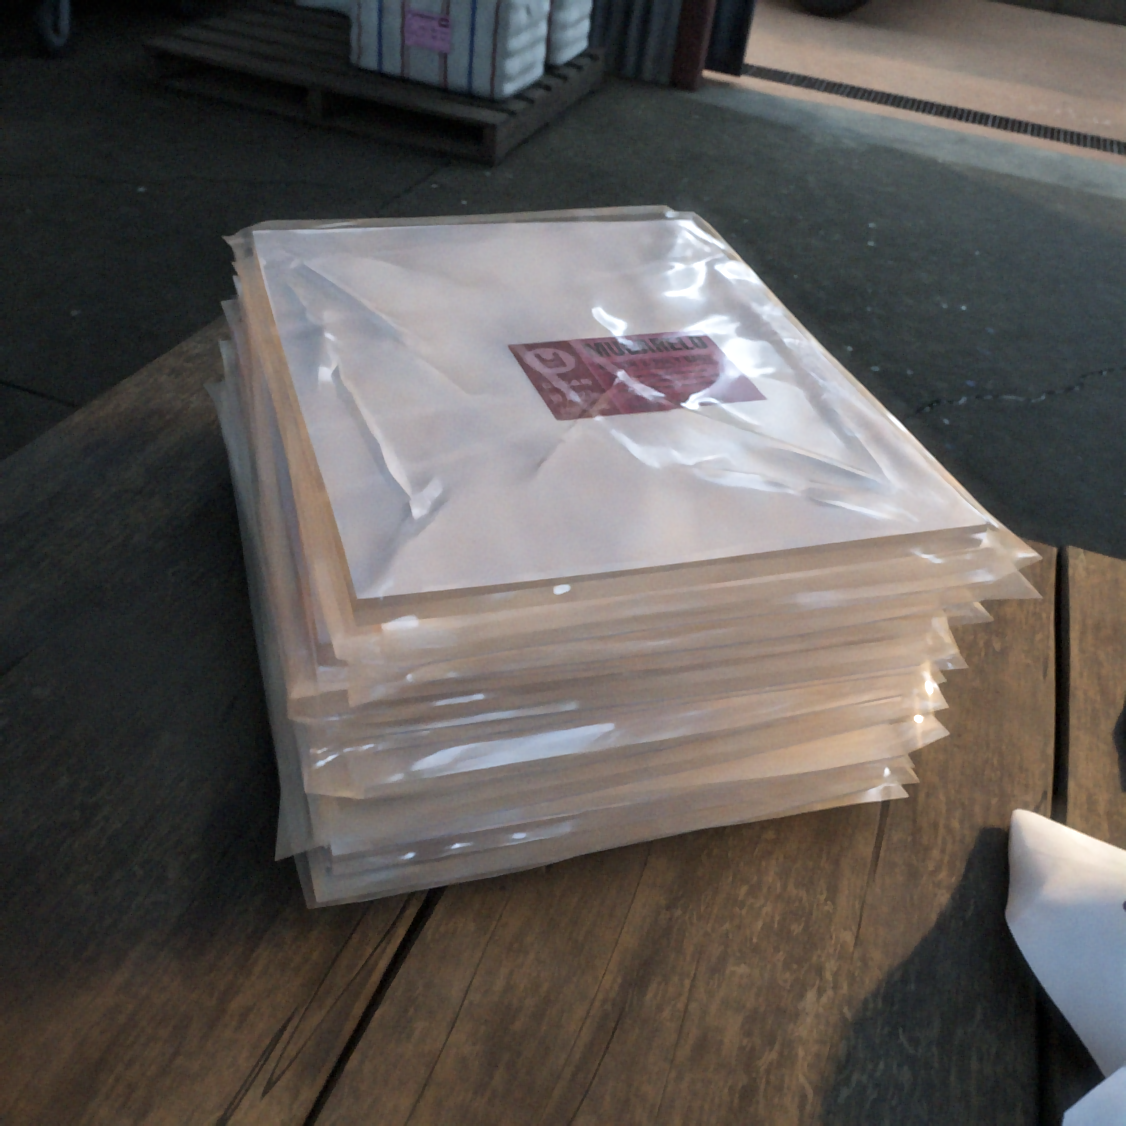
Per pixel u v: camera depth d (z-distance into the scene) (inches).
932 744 21.84
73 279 101.23
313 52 146.26
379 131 137.27
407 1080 15.71
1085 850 19.24
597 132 147.63
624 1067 16.17
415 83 139.04
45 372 88.80
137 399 28.31
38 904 17.21
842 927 18.39
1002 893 19.25
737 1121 15.75
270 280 21.40
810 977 17.61
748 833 19.67
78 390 87.30
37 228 108.48
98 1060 15.48
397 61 137.20
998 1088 16.51
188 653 21.67
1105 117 179.02
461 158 134.47
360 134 137.30
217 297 101.42
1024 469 92.83
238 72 151.43
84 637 21.68
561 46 147.59
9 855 17.82
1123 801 21.20
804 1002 17.27
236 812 18.90
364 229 23.68
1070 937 16.70
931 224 134.25
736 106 162.84
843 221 132.02
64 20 146.24
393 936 17.42
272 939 17.16
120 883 17.63
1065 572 26.80
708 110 160.09
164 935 17.03
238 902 17.58
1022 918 17.39
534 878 18.50
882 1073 16.50
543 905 18.12
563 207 126.41
